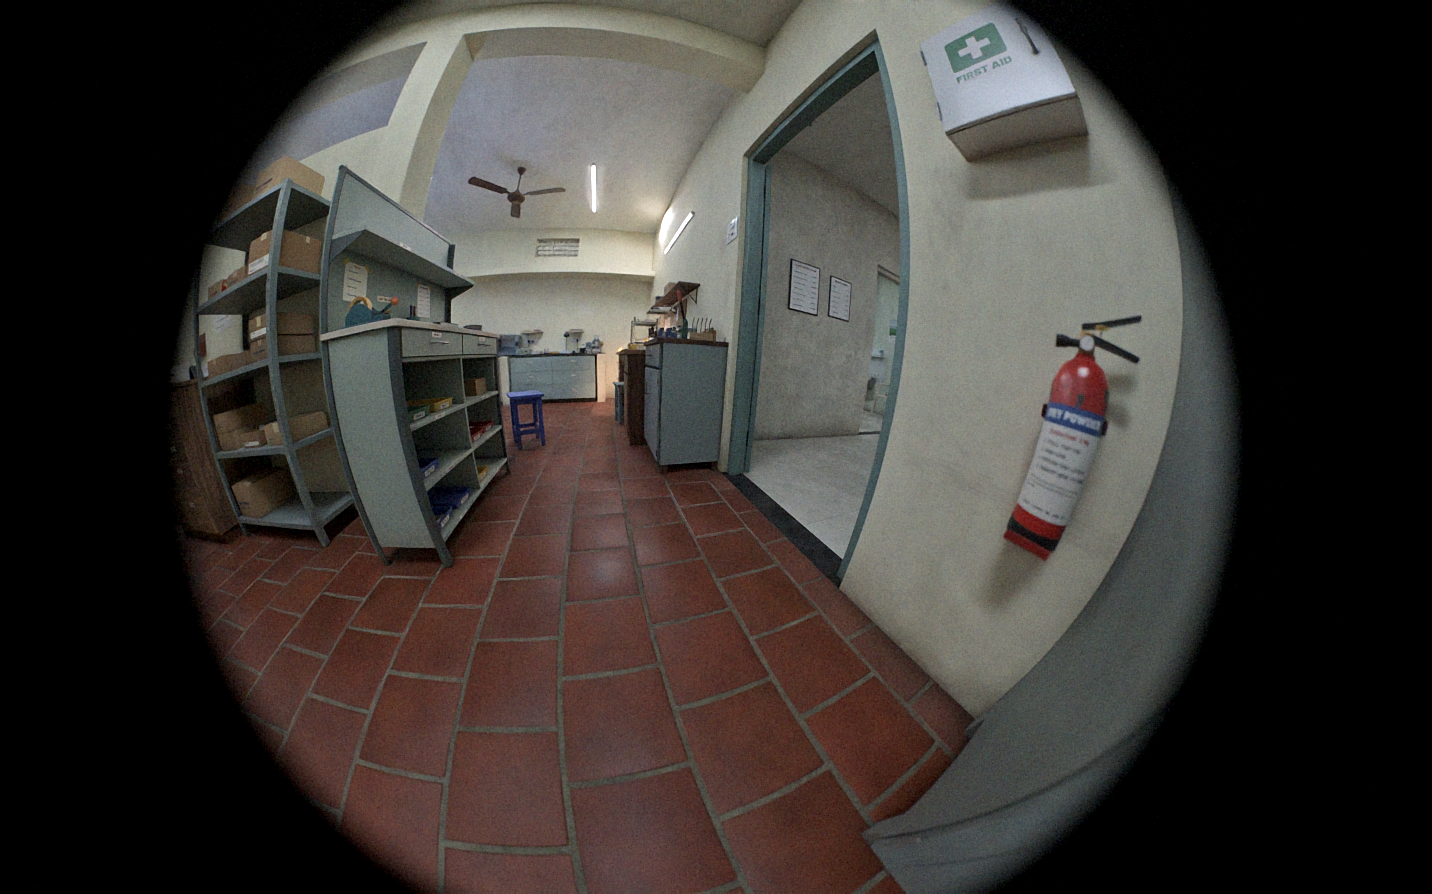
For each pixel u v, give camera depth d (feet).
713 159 5.263
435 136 1.703
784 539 3.832
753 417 5.743
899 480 2.167
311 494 2.133
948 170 1.131
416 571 2.189
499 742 0.982
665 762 1.136
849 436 10.147
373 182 1.352
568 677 1.664
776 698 1.638
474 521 3.419
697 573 3.098
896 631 2.021
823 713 1.466
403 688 0.987
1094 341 0.554
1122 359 0.478
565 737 1.181
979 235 1.145
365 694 0.734
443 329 2.444
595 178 7.570
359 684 0.767
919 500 1.965
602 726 1.328
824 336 8.465
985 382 1.386
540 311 12.665
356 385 1.537
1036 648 0.819
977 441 1.481
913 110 1.082
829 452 7.983
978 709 1.032
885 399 16.366
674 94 3.848
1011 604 1.096
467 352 3.199
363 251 1.385
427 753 0.654
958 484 1.630
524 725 1.173
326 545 1.781
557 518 3.884
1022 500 0.982
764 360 7.982
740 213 4.440
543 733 1.162
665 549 3.491
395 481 1.966
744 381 5.410
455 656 1.485
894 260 8.578
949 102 0.640
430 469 2.496
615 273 12.371
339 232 0.982
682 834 0.668
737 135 3.993
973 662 1.236
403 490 2.027
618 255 13.107
